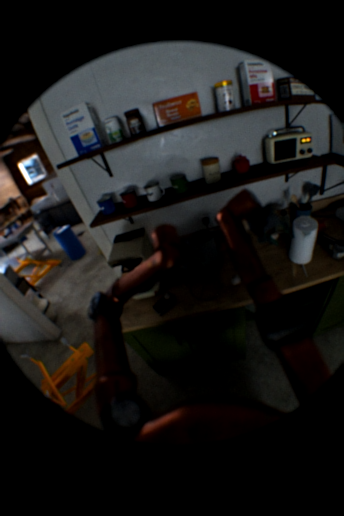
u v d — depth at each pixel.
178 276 1.108
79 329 2.060
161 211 1.196
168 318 0.887
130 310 0.987
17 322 1.783
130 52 0.696
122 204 1.071
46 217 4.969
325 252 0.946
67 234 3.206
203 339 1.088
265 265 0.999
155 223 1.243
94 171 1.014
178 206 1.187
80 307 2.366
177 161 1.028
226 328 1.038
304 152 0.882
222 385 1.278
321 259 0.917
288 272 0.916
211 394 1.245
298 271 0.902
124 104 0.840
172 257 0.456
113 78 0.764
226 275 1.016
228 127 0.944
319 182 1.164
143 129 0.800
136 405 0.336
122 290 0.550
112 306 0.597
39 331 1.893
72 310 2.354
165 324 0.942
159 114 0.762
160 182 1.088
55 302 2.576
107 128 0.767
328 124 0.939
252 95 0.742
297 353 0.317
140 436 0.256
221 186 0.892
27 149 5.752
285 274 0.912
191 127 0.932
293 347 0.332
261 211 0.539
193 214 1.229
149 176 1.062
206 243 0.979
